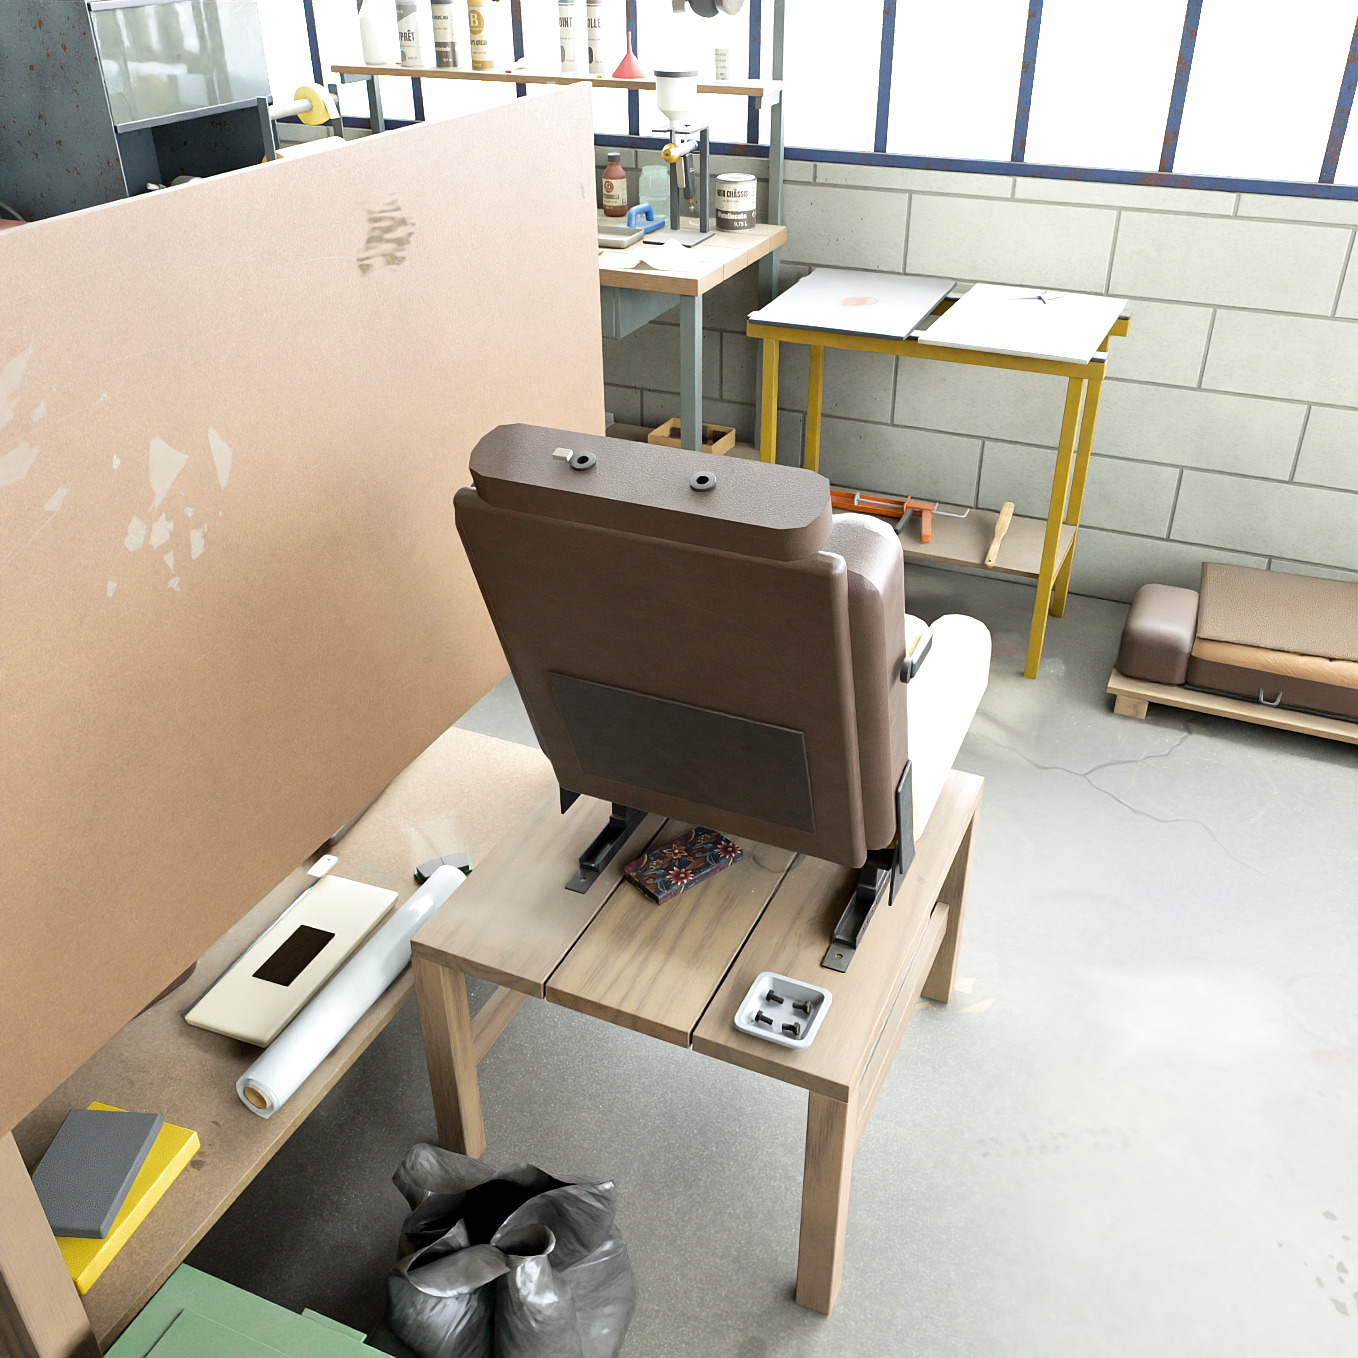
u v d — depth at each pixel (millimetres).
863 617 1271
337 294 1392
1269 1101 2067
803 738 1428
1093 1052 2156
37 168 3378
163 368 1193
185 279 1195
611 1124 2037
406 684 1676
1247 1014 2226
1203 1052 2155
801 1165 1970
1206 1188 1931
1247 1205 1906
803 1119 2043
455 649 1768
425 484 1619
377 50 3472
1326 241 2887
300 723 1491
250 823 1447
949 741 1784
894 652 1360
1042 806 2729
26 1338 1349
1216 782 2798
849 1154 1627
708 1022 1613
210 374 1248
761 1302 1780
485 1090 2096
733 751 1502
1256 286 2989
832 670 1322
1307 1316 1758
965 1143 2002
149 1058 1791
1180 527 3329
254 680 1402
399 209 1455
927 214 3214
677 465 1277
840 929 1746
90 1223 1513
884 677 1348
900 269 3307
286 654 1442
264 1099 1679
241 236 1247
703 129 3101
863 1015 1621
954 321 2917
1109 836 2642
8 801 1137
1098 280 3124
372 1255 1844
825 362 3512
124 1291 1494
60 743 1176
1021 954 2354
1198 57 2858
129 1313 1479
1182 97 2900
